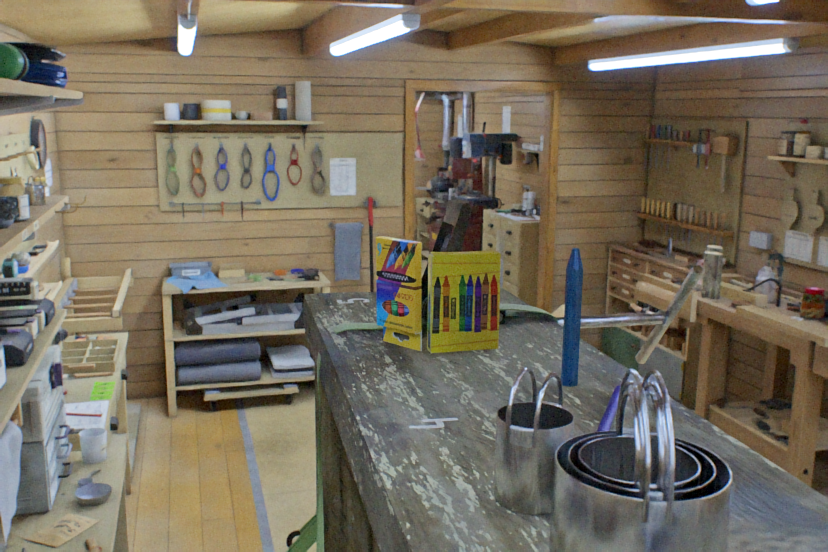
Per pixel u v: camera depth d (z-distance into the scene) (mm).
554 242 5903
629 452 459
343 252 5393
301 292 5501
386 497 507
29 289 2339
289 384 5212
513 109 8399
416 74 5420
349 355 785
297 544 1181
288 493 4049
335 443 1072
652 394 420
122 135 5017
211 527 3714
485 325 803
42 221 2015
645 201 6049
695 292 4361
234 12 3920
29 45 2053
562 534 416
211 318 5005
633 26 4368
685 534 386
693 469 432
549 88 5665
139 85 4988
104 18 3686
